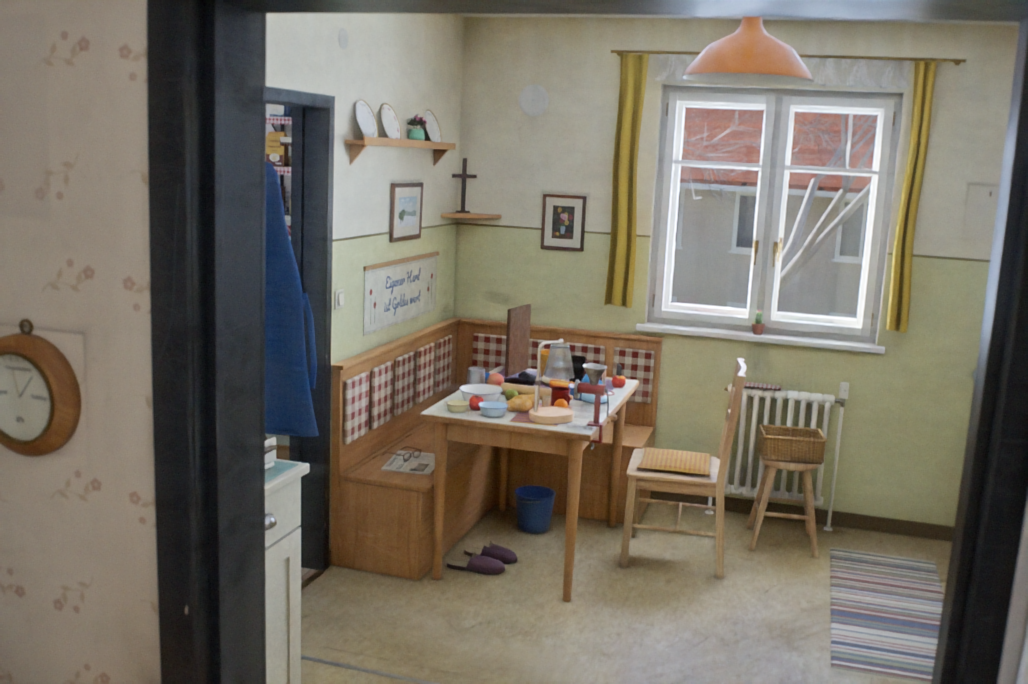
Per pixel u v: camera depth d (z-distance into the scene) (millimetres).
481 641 3851
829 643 3955
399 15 4623
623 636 3945
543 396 4346
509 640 3870
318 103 3953
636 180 5207
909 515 5174
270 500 2951
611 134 5303
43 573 1285
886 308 5040
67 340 1211
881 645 3941
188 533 1191
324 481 4342
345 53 4151
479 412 4278
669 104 5234
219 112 1142
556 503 5276
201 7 1107
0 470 1277
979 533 948
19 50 1163
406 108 4810
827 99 5002
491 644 3831
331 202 4146
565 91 5336
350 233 4369
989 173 4797
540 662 3710
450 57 5292
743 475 5397
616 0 1015
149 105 1110
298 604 3187
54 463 1249
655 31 5148
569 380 4851
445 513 4624
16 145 1186
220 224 1168
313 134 4086
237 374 1258
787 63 2902
